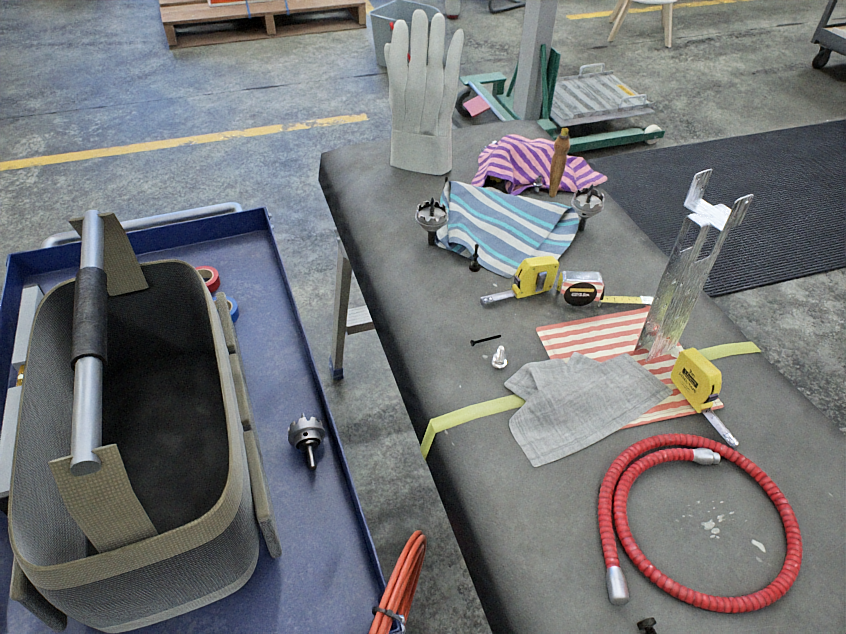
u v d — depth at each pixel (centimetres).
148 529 53.3
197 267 105.7
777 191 244.6
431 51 93.2
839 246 218.2
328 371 173.0
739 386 73.6
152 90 302.9
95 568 52.6
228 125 277.9
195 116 283.7
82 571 52.4
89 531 50.7
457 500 64.7
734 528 60.0
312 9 353.2
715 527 60.1
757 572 56.8
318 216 227.6
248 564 64.8
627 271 88.9
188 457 79.5
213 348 91.2
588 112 259.7
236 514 58.6
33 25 364.3
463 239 89.0
